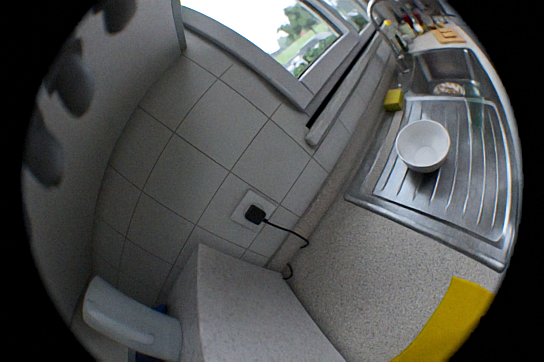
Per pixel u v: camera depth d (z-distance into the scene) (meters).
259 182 0.367
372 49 0.389
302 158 0.395
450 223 0.149
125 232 0.263
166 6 0.077
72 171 0.102
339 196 0.436
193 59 0.247
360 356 0.123
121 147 0.231
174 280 0.333
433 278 0.128
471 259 0.072
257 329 0.166
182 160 0.294
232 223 0.364
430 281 0.130
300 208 0.425
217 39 0.262
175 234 0.317
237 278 0.276
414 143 0.283
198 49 0.243
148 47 0.129
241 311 0.191
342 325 0.205
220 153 0.321
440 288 0.104
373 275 0.235
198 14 0.214
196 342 0.103
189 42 0.229
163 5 0.071
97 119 0.125
